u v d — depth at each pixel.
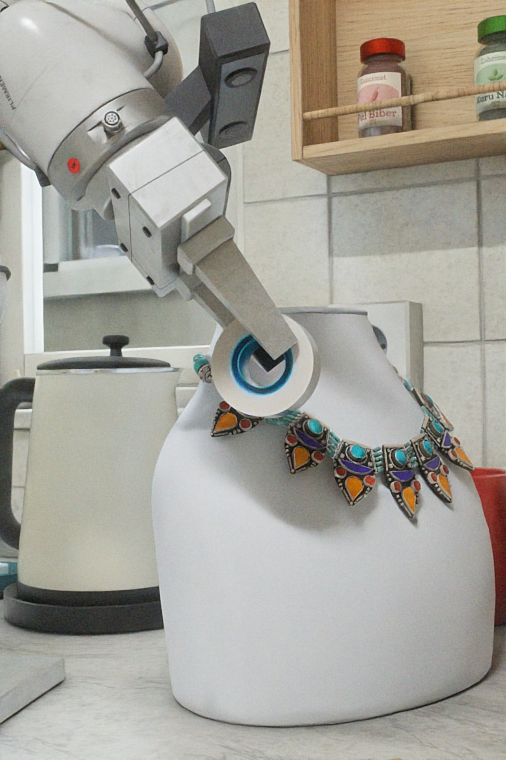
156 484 0.628
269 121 1.043
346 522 0.599
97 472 0.832
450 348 0.951
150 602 0.824
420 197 0.965
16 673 0.647
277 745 0.554
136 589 0.829
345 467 0.606
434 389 0.958
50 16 0.537
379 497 0.616
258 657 0.579
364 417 0.642
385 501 0.617
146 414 0.852
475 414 0.939
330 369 0.652
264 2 1.046
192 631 0.599
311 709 0.581
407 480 0.625
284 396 0.540
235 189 1.166
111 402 0.841
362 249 0.994
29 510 0.859
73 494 0.832
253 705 0.582
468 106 0.936
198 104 0.562
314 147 0.923
